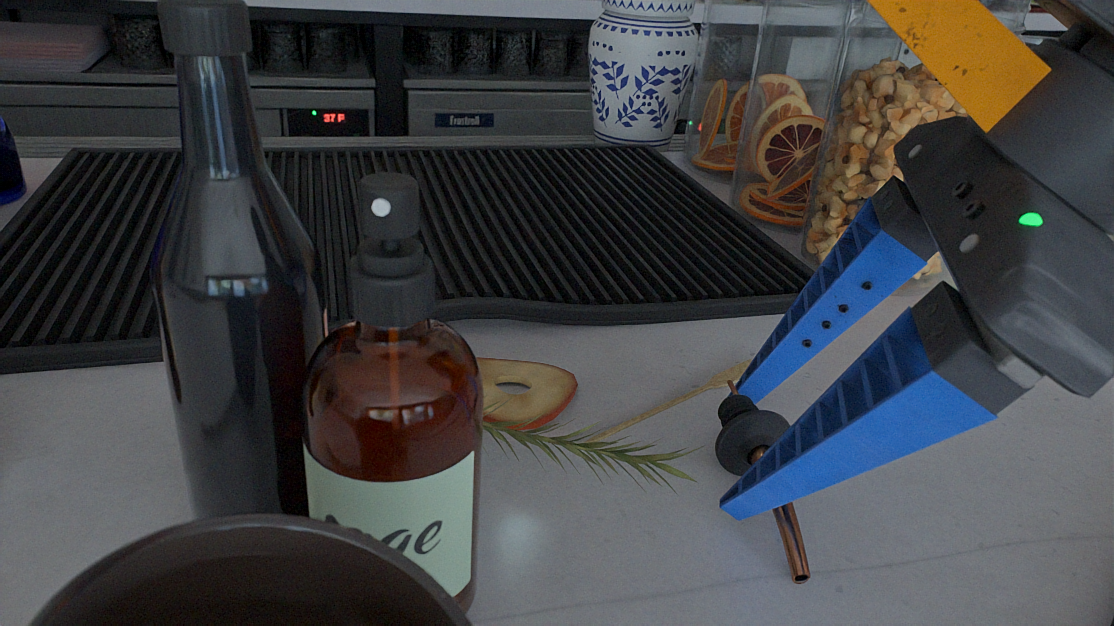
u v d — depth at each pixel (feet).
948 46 0.736
